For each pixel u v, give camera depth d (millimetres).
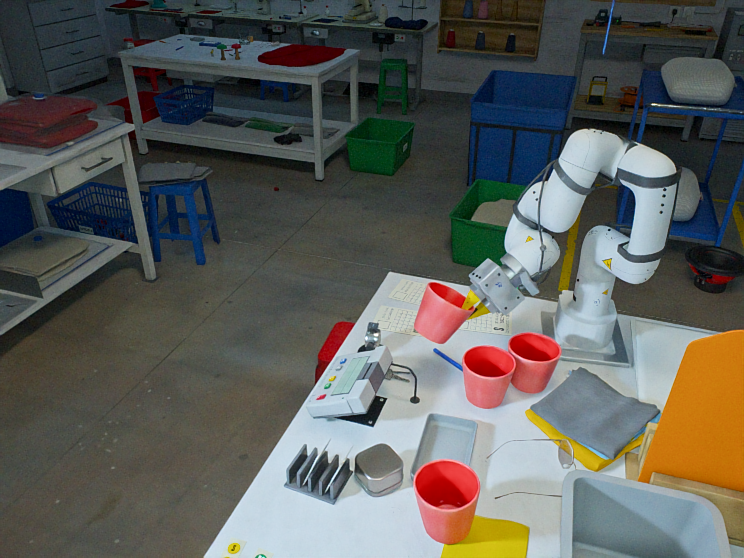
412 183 4669
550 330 1525
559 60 6015
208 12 6478
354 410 1192
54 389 2695
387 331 1535
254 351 2929
